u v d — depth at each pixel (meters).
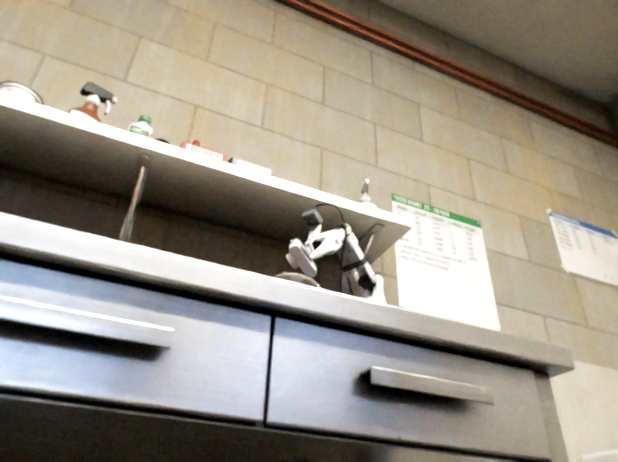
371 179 1.780
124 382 0.549
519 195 2.122
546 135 2.483
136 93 1.524
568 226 2.160
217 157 1.241
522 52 2.663
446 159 2.030
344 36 2.162
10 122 1.093
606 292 2.038
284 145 1.681
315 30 2.093
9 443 0.740
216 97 1.658
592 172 2.492
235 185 1.255
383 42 2.226
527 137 2.394
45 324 0.513
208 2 1.887
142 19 1.693
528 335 1.722
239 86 1.731
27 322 0.507
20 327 0.533
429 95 2.214
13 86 1.143
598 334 1.883
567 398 1.651
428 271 1.671
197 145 1.234
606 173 2.549
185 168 1.206
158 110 1.527
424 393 0.708
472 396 0.698
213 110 1.623
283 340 0.656
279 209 1.336
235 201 1.312
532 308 1.800
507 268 1.852
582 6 2.436
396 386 0.654
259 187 1.259
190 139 1.524
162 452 0.763
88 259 0.575
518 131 2.386
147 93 1.542
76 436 0.677
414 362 0.728
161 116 1.520
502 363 0.813
